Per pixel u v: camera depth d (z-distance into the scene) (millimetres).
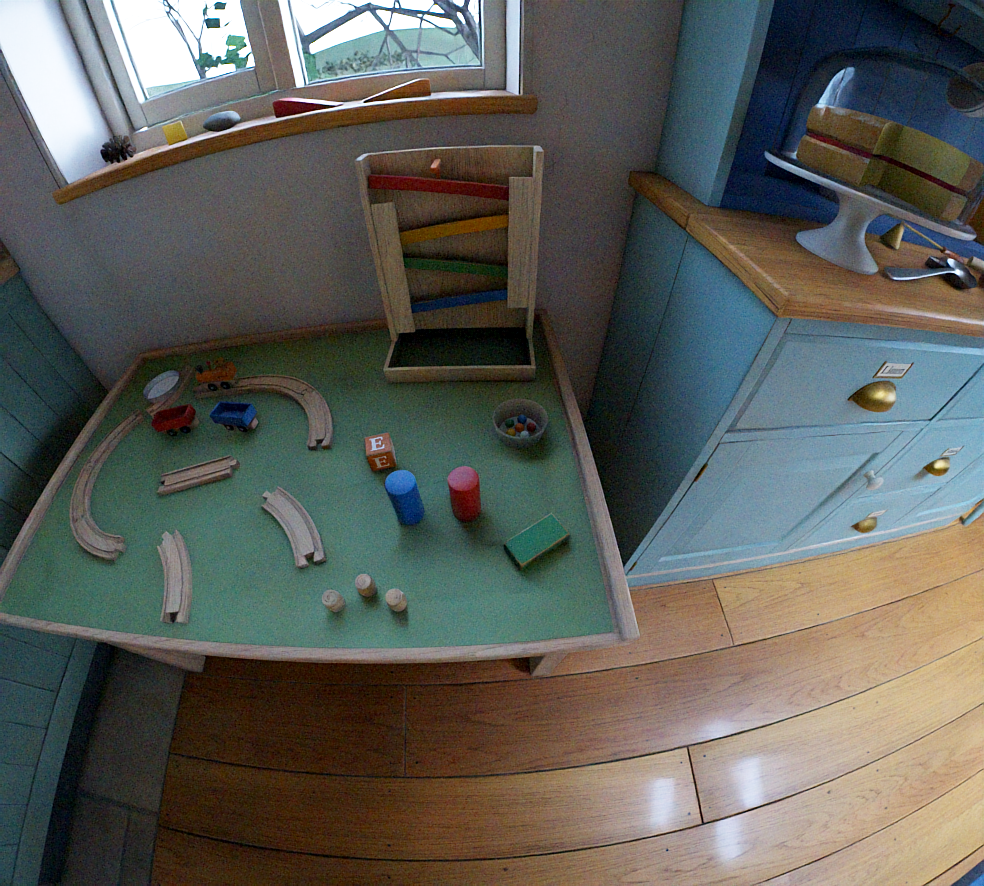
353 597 463
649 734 774
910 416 500
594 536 512
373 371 742
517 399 631
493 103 512
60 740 589
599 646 423
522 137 572
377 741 782
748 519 743
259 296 766
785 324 361
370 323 824
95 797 618
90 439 654
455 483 475
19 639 564
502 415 635
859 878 487
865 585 947
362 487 570
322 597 435
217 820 637
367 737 787
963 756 589
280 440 634
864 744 677
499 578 478
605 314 869
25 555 477
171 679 838
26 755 498
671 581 1015
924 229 505
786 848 569
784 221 471
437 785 723
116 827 582
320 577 480
